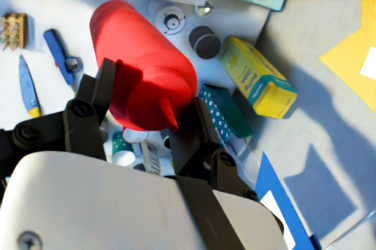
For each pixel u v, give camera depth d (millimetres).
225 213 81
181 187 80
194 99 147
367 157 395
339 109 463
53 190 55
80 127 85
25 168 57
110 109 143
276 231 89
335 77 471
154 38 145
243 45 616
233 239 69
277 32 640
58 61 561
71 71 602
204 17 595
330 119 485
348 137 440
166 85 133
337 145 465
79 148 79
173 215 68
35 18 493
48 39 517
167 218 66
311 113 537
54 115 90
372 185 379
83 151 79
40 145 77
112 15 195
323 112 504
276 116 538
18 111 641
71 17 520
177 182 82
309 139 540
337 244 434
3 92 588
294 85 588
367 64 182
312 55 530
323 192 490
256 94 529
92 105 97
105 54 154
